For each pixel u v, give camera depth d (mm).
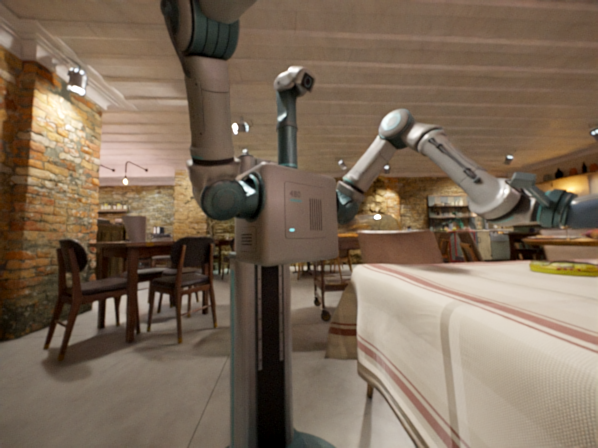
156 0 1665
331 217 617
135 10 1756
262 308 666
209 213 438
